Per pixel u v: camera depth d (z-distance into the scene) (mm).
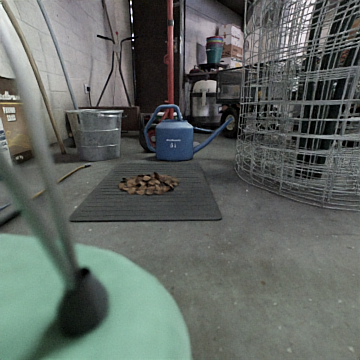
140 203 710
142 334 139
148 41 3278
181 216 630
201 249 499
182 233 559
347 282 415
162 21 3067
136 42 3409
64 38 1901
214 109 2443
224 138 1992
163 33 3097
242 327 329
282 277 421
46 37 1676
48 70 1689
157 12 3079
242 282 409
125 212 653
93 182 910
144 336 138
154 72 3347
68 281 124
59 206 122
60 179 903
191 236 547
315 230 574
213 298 376
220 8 4955
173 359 143
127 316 144
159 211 659
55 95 1780
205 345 305
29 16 1538
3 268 182
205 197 753
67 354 122
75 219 616
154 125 1383
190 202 717
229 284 405
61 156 1338
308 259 469
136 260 465
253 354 297
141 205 695
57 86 1804
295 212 666
